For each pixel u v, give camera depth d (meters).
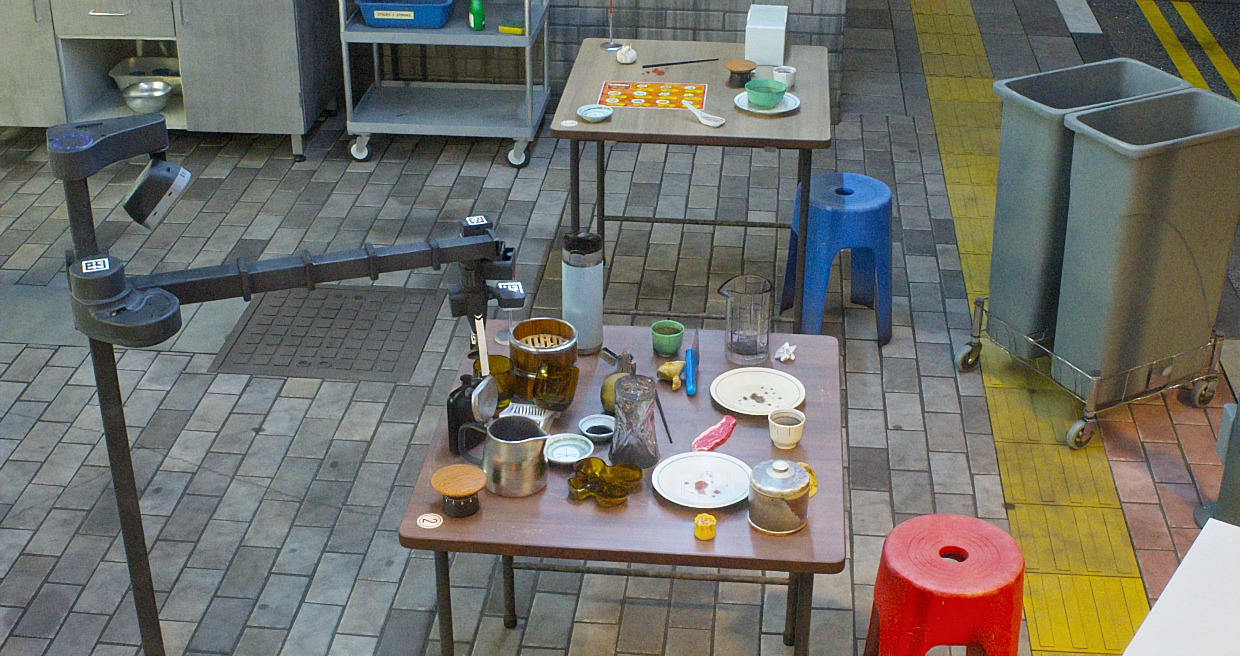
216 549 4.036
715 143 4.427
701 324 5.085
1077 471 4.349
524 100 6.380
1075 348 4.417
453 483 2.815
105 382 2.795
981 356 4.905
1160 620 2.417
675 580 3.934
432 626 3.780
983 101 6.833
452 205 5.875
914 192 5.982
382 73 6.662
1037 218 4.431
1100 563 3.985
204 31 5.963
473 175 6.117
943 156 6.294
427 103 6.353
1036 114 4.318
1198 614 2.428
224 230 5.692
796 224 4.854
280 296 5.244
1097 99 4.633
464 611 3.826
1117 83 4.638
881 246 4.814
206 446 4.455
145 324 2.584
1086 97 4.612
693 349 3.287
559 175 6.116
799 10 6.360
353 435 4.507
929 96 6.881
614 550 2.762
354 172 6.142
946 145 6.385
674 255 5.511
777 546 2.768
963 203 5.893
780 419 3.062
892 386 4.743
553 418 3.125
